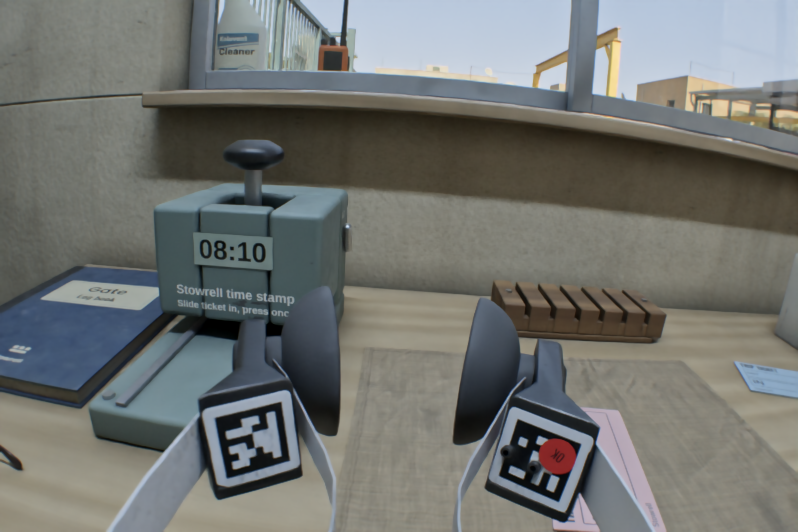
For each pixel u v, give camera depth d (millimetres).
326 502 278
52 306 473
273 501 274
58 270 697
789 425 358
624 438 348
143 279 585
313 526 257
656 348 527
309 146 630
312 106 567
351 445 335
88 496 248
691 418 379
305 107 570
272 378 93
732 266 653
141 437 299
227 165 640
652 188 626
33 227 676
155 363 355
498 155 624
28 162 645
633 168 620
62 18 578
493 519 270
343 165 636
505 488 95
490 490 97
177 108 618
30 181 654
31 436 289
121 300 511
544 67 9400
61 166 646
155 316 479
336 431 115
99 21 580
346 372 441
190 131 627
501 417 103
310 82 693
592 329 536
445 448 339
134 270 616
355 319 563
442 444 343
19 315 439
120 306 494
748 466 307
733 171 611
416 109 564
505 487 95
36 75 604
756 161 561
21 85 608
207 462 87
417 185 640
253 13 781
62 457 276
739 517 255
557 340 539
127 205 661
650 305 554
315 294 121
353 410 381
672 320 619
